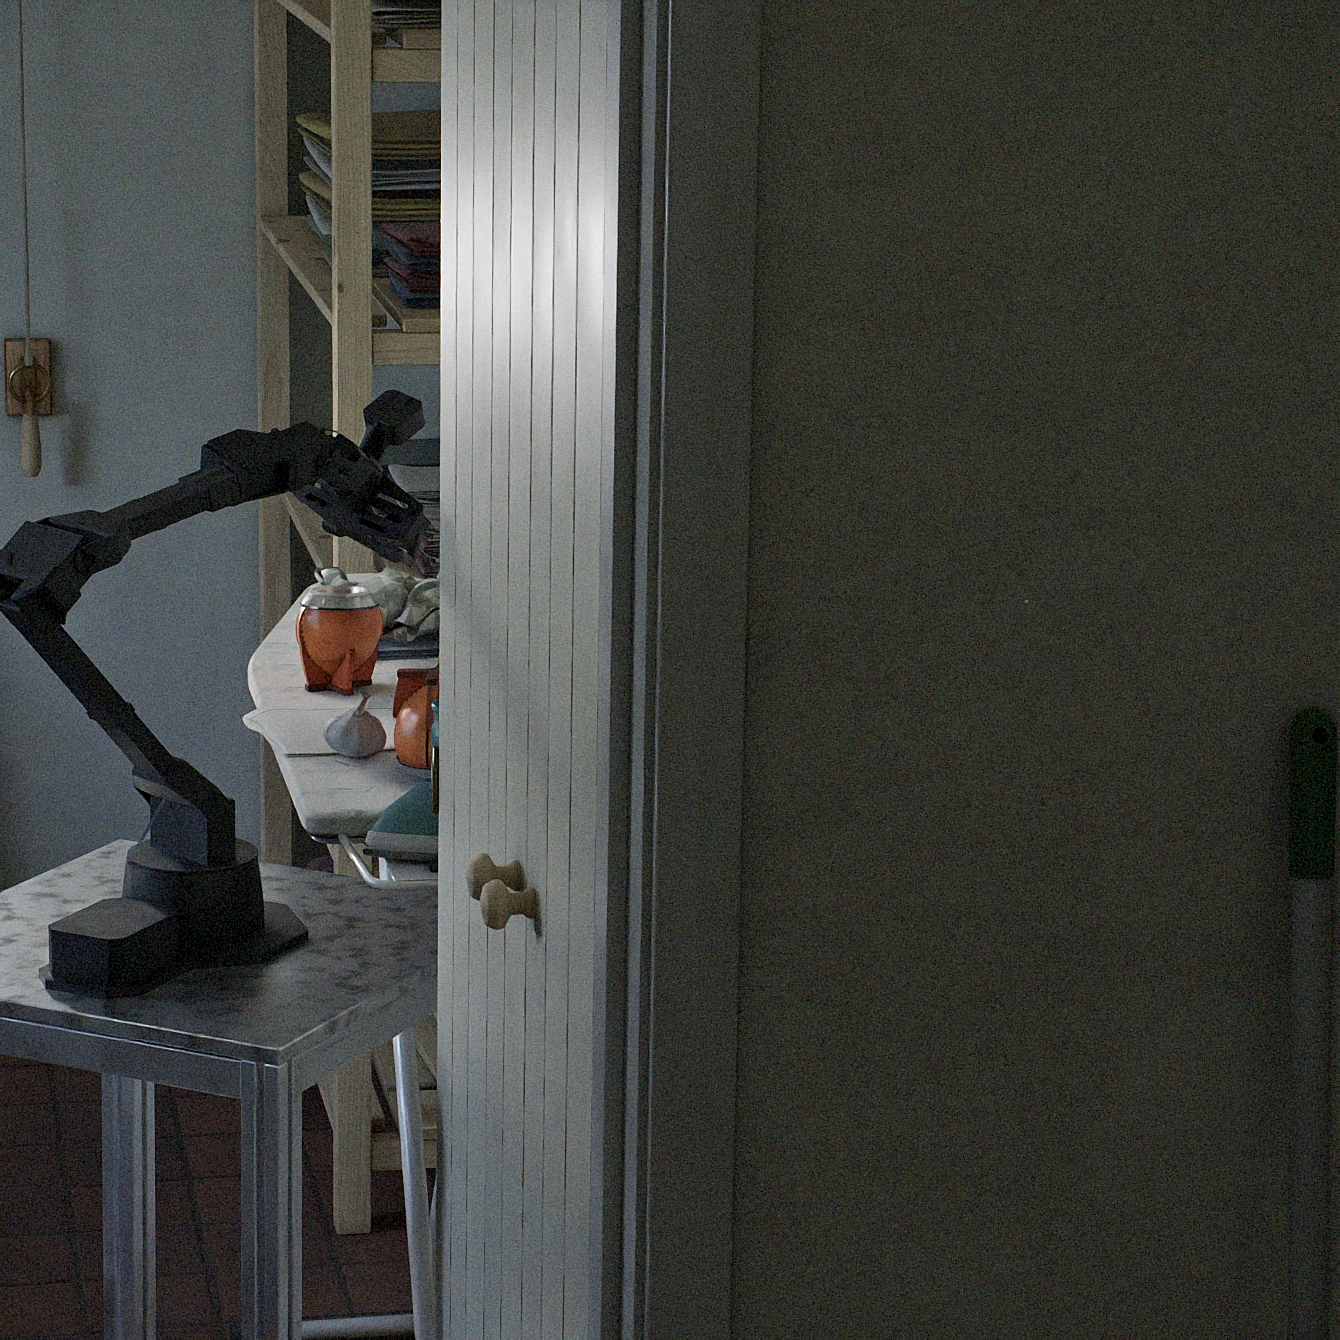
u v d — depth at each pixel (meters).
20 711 5.891
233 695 5.950
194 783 3.700
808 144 2.237
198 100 5.733
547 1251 2.938
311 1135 5.433
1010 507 2.312
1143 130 2.275
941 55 2.240
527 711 2.961
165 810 3.758
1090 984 2.394
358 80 4.744
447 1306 3.483
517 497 2.978
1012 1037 2.391
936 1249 2.414
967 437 2.297
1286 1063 2.432
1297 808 2.368
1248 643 2.362
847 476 2.288
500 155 3.009
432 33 4.758
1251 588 2.354
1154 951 2.397
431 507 5.139
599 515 2.640
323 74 5.760
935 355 2.281
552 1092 2.896
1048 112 2.261
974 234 2.269
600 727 2.439
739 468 2.259
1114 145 2.273
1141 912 2.389
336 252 4.789
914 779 2.340
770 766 2.320
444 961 3.443
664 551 2.265
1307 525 2.352
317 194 5.577
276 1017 3.557
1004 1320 2.434
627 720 2.342
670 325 2.235
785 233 2.246
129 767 5.944
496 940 3.144
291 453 3.731
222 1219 5.134
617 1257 2.421
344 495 3.825
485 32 3.063
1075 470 2.315
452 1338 3.456
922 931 2.364
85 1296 4.887
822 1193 2.390
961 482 2.302
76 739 5.917
